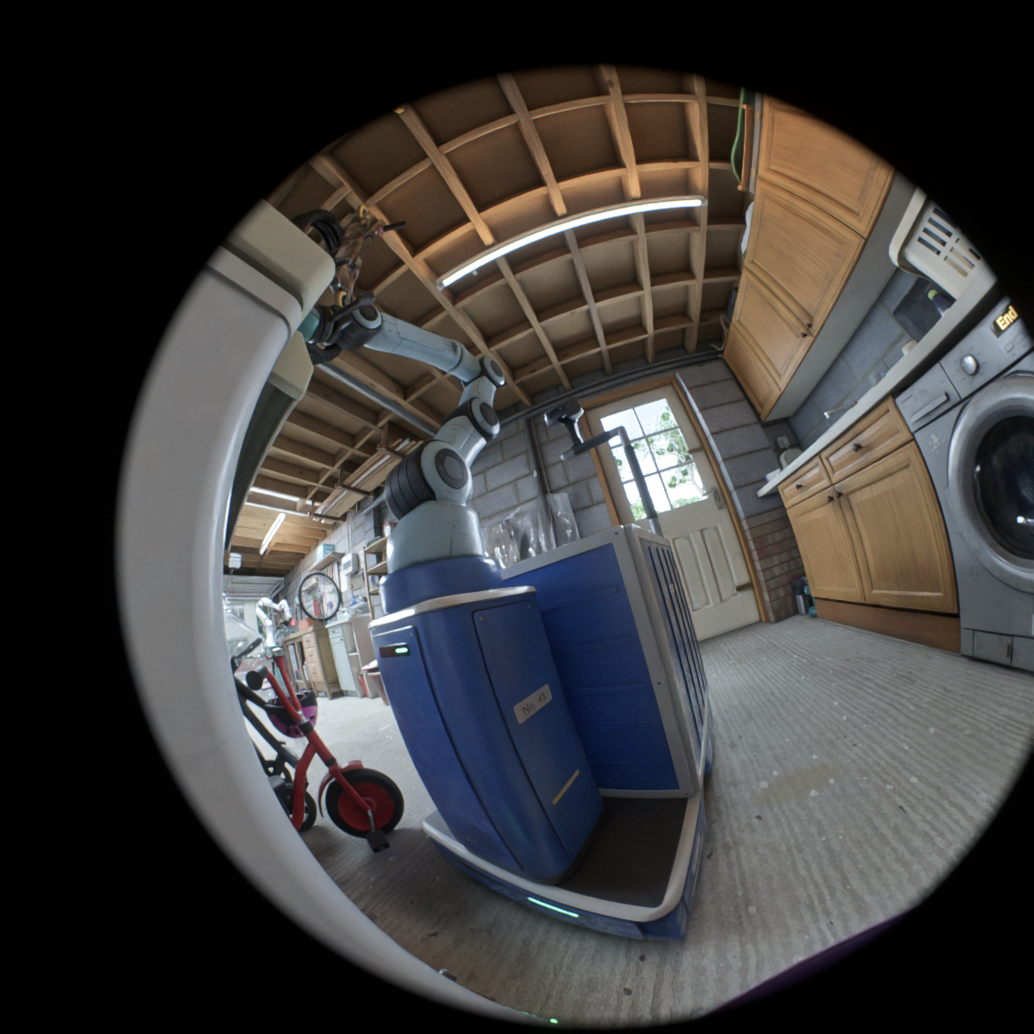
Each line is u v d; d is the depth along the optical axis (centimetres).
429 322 108.5
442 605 25.1
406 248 59.9
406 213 44.5
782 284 77.1
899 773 19.9
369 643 216.3
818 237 38.9
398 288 84.4
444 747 22.9
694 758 34.8
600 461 207.5
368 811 33.7
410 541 30.8
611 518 196.0
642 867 20.3
